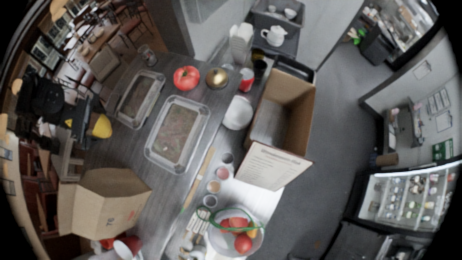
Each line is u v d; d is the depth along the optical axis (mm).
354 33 1783
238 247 351
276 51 843
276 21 758
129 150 427
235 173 558
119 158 417
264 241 1170
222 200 574
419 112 513
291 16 908
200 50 591
